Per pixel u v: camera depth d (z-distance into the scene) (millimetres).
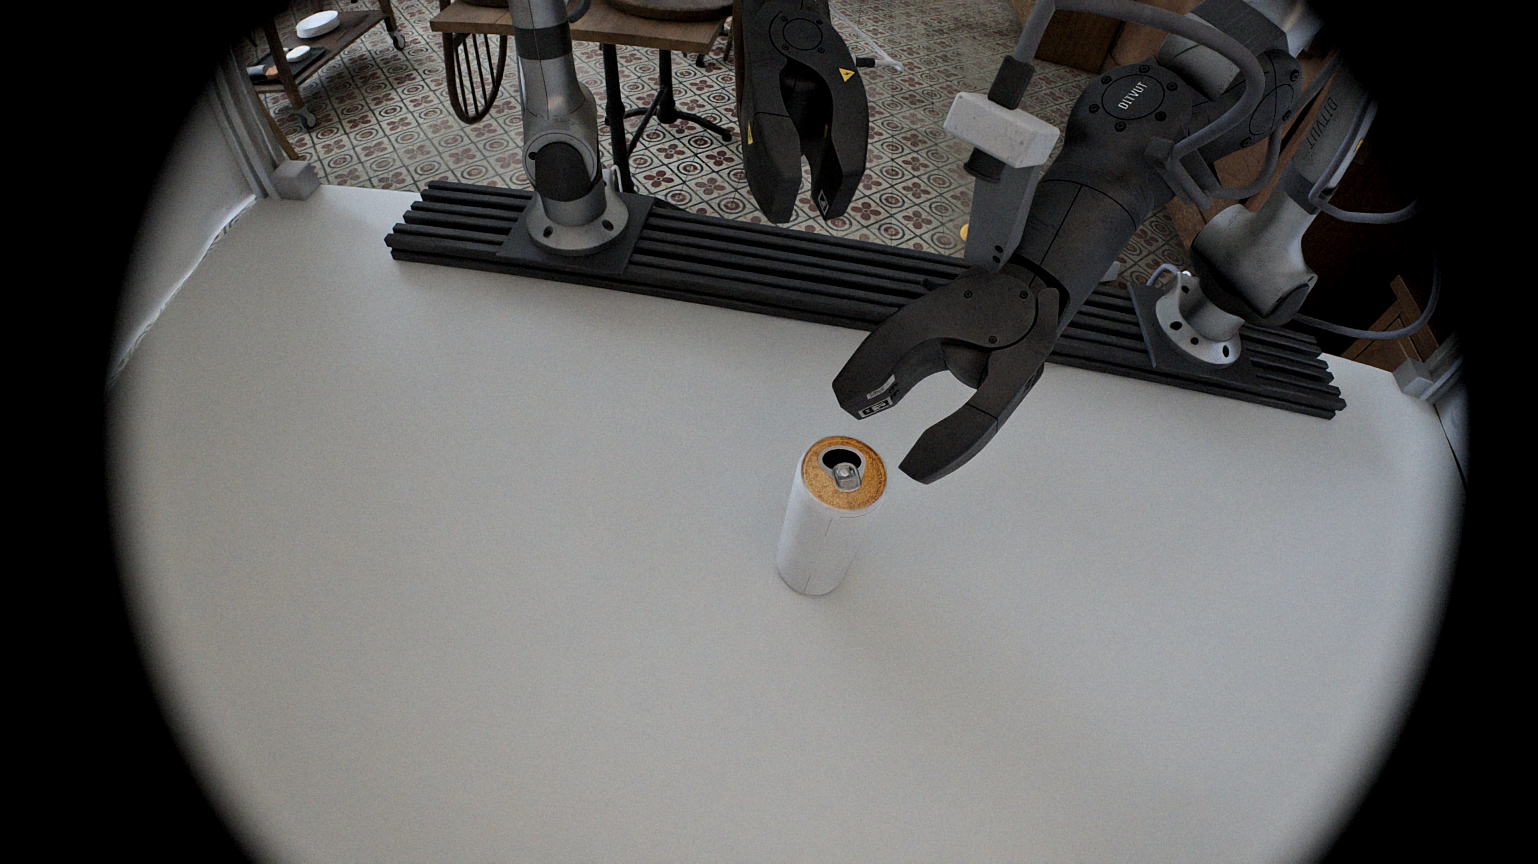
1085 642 460
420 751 369
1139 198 316
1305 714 438
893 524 502
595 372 559
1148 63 315
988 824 381
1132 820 387
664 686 412
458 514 466
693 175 2249
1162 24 193
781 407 558
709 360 581
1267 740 424
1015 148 216
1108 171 312
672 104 2292
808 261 632
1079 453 564
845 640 443
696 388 560
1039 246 320
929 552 491
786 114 359
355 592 421
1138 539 518
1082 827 383
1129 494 544
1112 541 514
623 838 357
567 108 491
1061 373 621
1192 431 597
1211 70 299
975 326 318
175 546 417
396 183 2078
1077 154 323
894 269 653
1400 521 562
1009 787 396
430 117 2345
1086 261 319
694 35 1311
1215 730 427
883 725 412
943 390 590
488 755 374
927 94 2844
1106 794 397
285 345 540
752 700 413
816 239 655
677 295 614
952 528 505
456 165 2164
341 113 2334
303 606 410
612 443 518
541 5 422
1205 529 531
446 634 414
